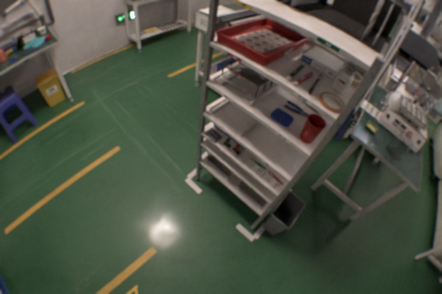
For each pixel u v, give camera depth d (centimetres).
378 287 126.5
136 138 188.8
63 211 137.9
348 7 67.4
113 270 120.8
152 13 285.3
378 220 164.8
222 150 118.2
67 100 208.1
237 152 116.4
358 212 152.5
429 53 188.4
